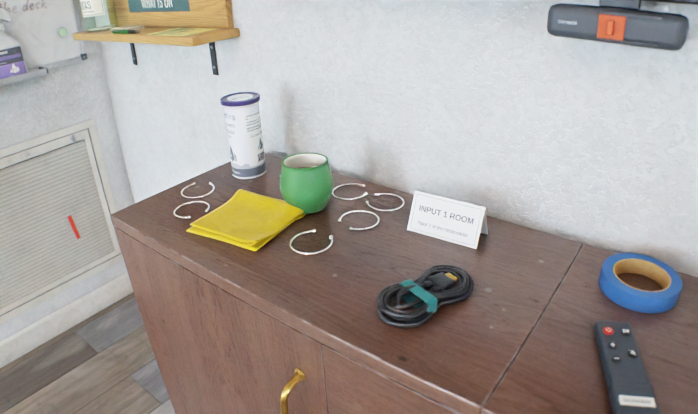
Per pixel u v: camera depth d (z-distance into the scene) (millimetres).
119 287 1816
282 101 1099
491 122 813
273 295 672
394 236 799
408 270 714
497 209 871
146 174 1648
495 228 809
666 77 619
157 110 1447
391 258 743
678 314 591
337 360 615
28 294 1532
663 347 542
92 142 1597
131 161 1686
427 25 814
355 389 617
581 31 579
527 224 844
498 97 788
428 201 795
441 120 871
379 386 583
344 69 959
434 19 802
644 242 724
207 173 1058
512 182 832
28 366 1501
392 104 922
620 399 459
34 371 1481
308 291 678
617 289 613
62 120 1495
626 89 659
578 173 753
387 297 628
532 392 501
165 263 824
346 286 686
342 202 912
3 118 1343
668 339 553
